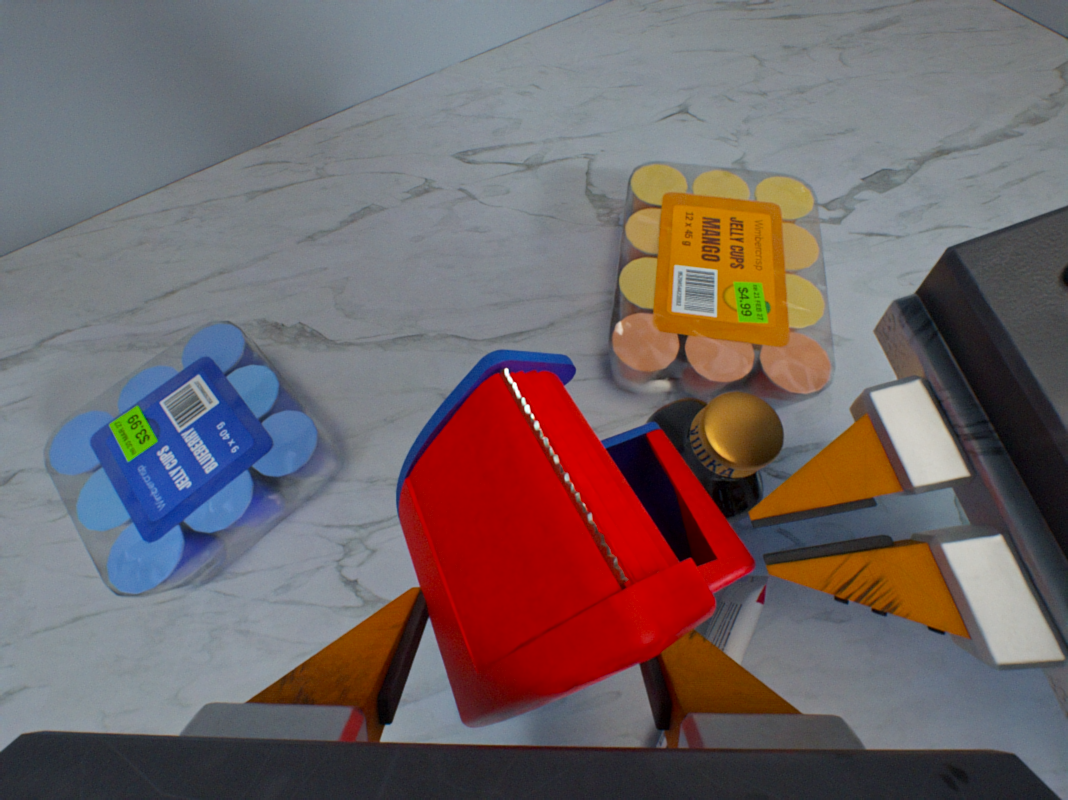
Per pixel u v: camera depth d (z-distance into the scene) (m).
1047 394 0.066
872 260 0.360
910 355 0.091
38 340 0.352
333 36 0.399
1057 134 0.413
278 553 0.282
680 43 0.484
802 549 0.093
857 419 0.099
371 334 0.345
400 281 0.365
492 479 0.062
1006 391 0.072
